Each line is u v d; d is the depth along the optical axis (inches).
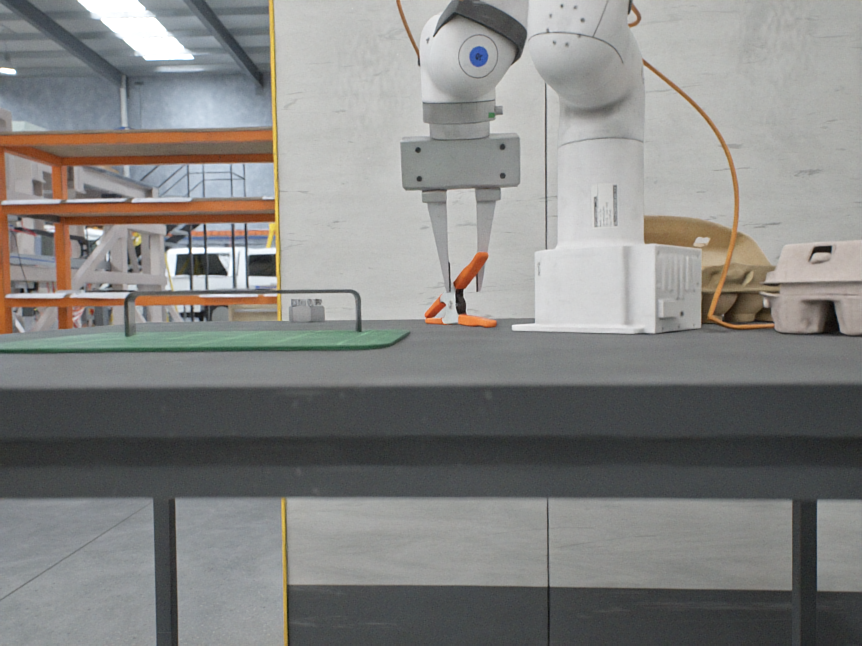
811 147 56.36
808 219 56.63
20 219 198.01
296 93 58.24
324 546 59.89
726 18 56.24
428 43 27.84
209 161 167.66
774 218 56.75
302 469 12.22
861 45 55.82
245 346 18.60
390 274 58.54
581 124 25.94
